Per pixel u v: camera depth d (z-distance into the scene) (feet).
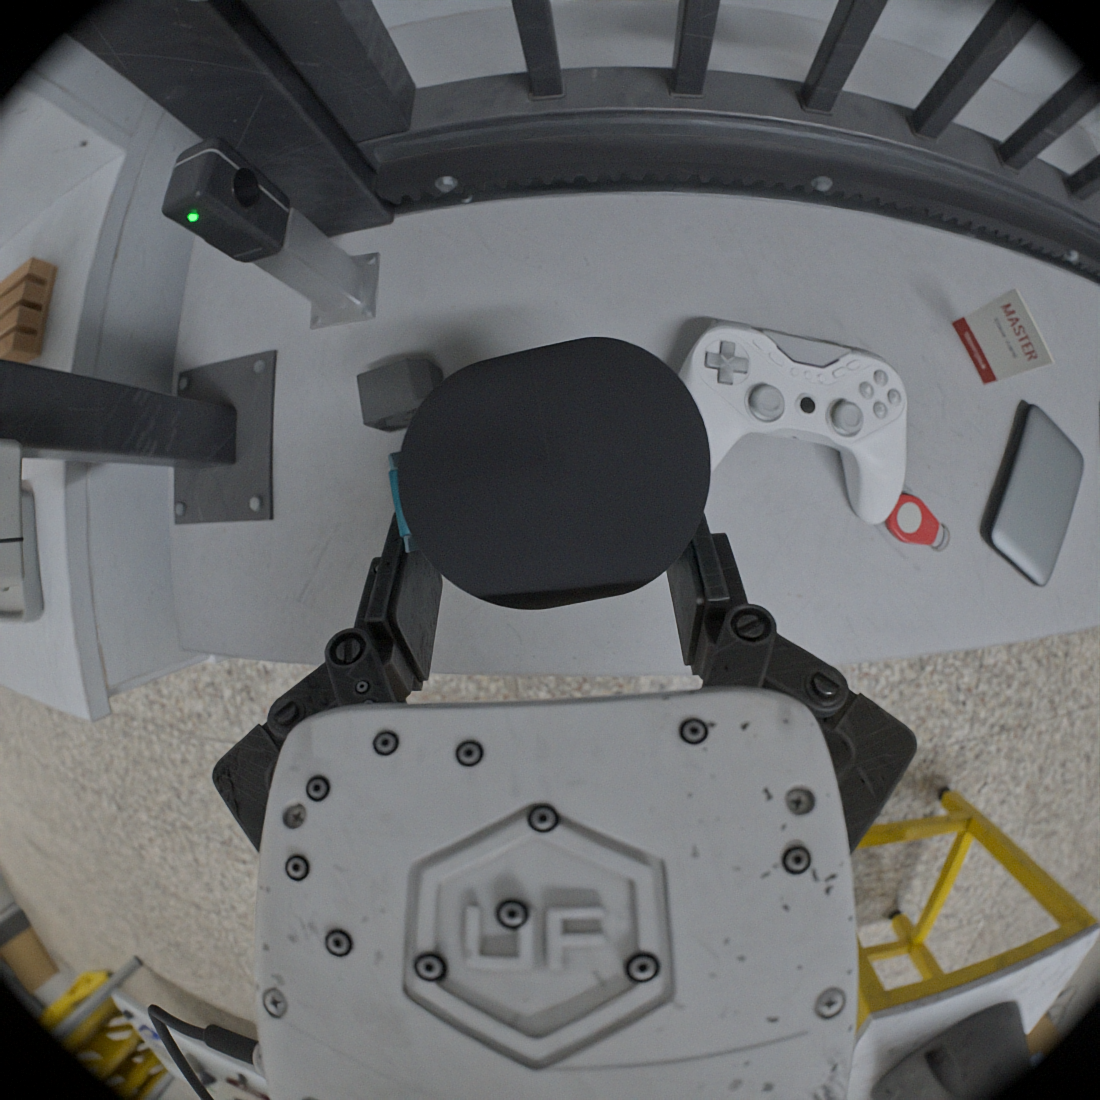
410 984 0.184
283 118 0.595
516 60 0.998
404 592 0.426
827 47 0.510
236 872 3.270
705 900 0.206
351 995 0.177
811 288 0.982
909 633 1.005
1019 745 2.666
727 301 1.002
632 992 0.176
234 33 0.372
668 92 0.701
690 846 0.227
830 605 1.019
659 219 1.002
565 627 1.070
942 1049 0.996
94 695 0.917
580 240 1.020
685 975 0.180
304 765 0.271
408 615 0.431
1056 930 1.118
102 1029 3.205
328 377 1.085
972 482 0.970
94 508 0.963
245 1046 0.187
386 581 0.420
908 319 0.962
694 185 0.979
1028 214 0.688
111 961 3.793
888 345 0.973
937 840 2.760
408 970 0.189
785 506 1.017
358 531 1.097
